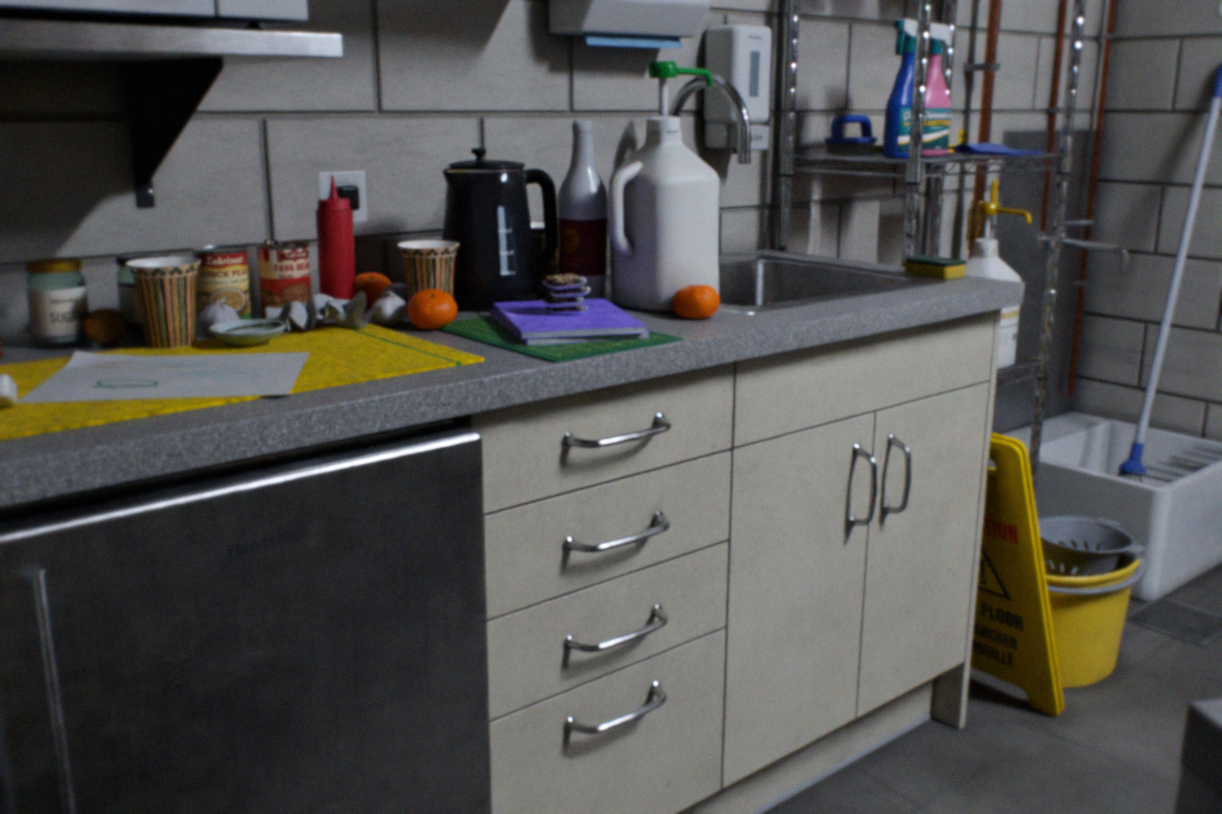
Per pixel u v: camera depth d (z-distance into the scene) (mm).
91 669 1105
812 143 2572
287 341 1519
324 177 1836
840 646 1984
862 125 2535
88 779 1125
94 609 1096
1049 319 2676
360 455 1261
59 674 1087
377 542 1287
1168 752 2234
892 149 2315
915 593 2107
